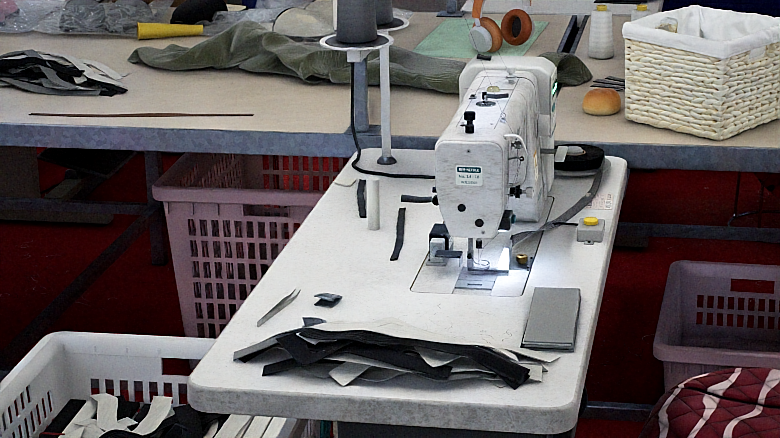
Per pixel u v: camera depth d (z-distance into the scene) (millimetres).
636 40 3531
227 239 4184
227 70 4122
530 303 2669
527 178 3007
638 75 3555
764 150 3408
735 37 3640
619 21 4552
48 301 4823
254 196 4104
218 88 3958
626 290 4810
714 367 3922
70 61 4024
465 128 2720
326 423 3557
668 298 4204
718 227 4743
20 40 4484
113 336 3260
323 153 3586
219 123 3669
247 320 2627
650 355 4373
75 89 3960
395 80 3904
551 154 3177
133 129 3650
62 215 5439
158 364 3251
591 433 3953
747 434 2838
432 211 3108
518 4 4839
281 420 3123
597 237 2925
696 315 4467
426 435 2384
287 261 2873
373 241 2960
